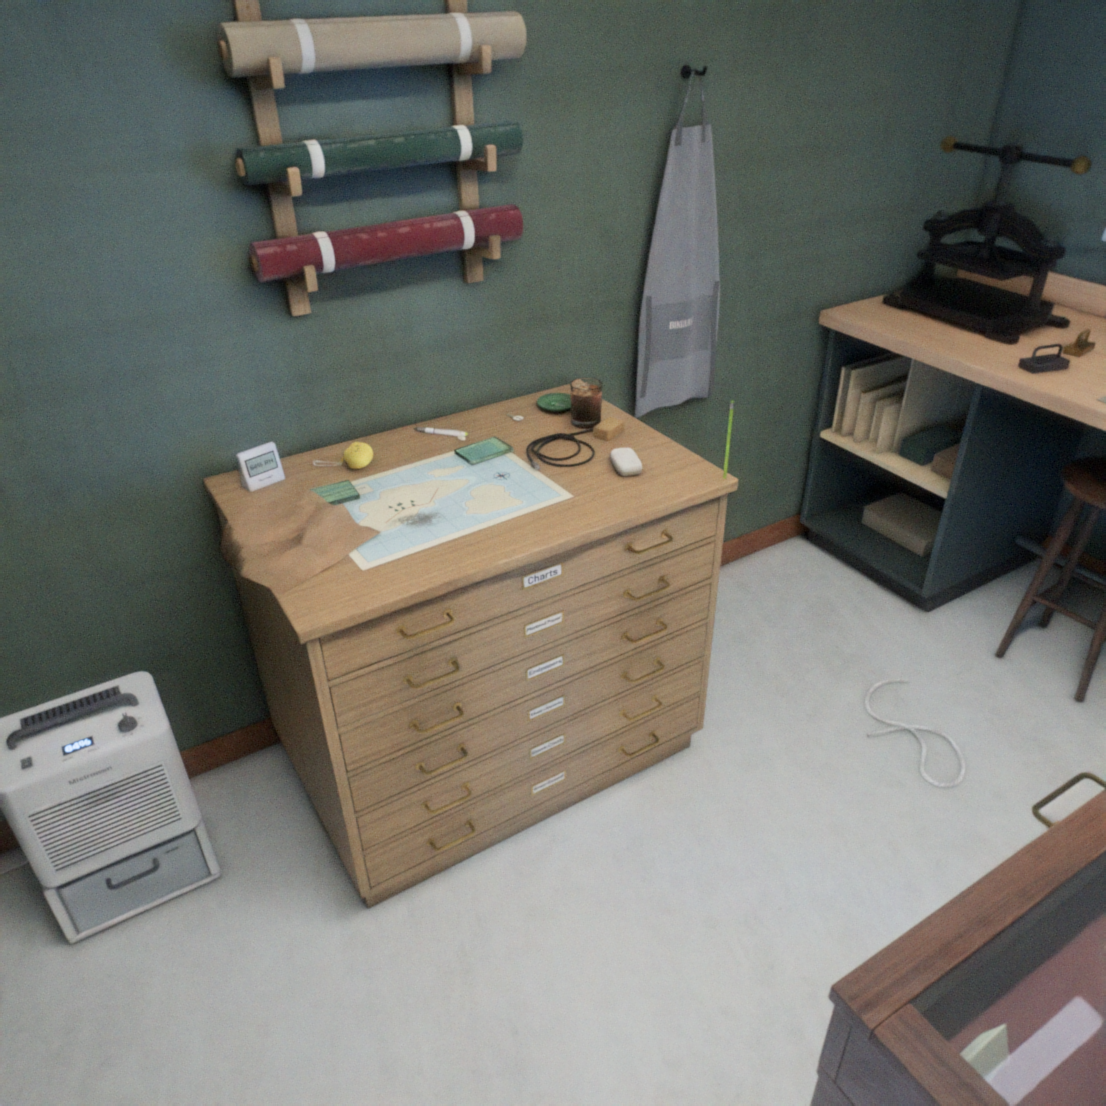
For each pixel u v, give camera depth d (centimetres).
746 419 298.5
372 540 182.1
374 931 204.7
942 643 288.7
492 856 221.6
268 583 169.7
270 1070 179.1
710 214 244.9
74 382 183.5
